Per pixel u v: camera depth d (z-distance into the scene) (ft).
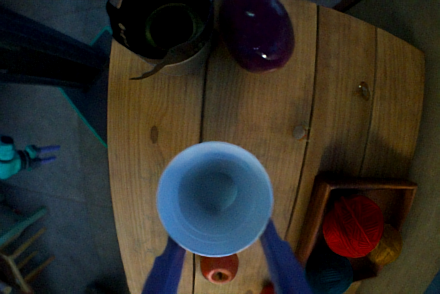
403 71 0.780
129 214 0.951
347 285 0.773
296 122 0.851
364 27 0.729
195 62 0.674
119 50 0.752
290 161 0.896
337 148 0.887
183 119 0.840
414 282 0.745
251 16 0.499
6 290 2.350
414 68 0.772
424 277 0.686
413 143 0.889
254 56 0.567
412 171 0.954
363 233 0.654
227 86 0.808
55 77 1.634
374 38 0.742
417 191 0.894
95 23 2.822
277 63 0.585
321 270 0.846
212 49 0.767
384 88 0.809
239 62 0.631
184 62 0.610
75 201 3.710
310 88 0.813
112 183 0.907
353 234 0.678
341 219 0.727
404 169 0.930
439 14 0.586
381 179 0.895
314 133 0.866
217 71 0.792
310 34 0.749
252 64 0.599
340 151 0.891
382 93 0.816
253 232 0.416
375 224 0.661
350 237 0.684
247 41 0.541
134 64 0.772
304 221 0.974
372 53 0.764
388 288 0.938
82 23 2.800
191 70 0.756
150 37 0.602
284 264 0.297
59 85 1.797
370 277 0.990
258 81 0.805
